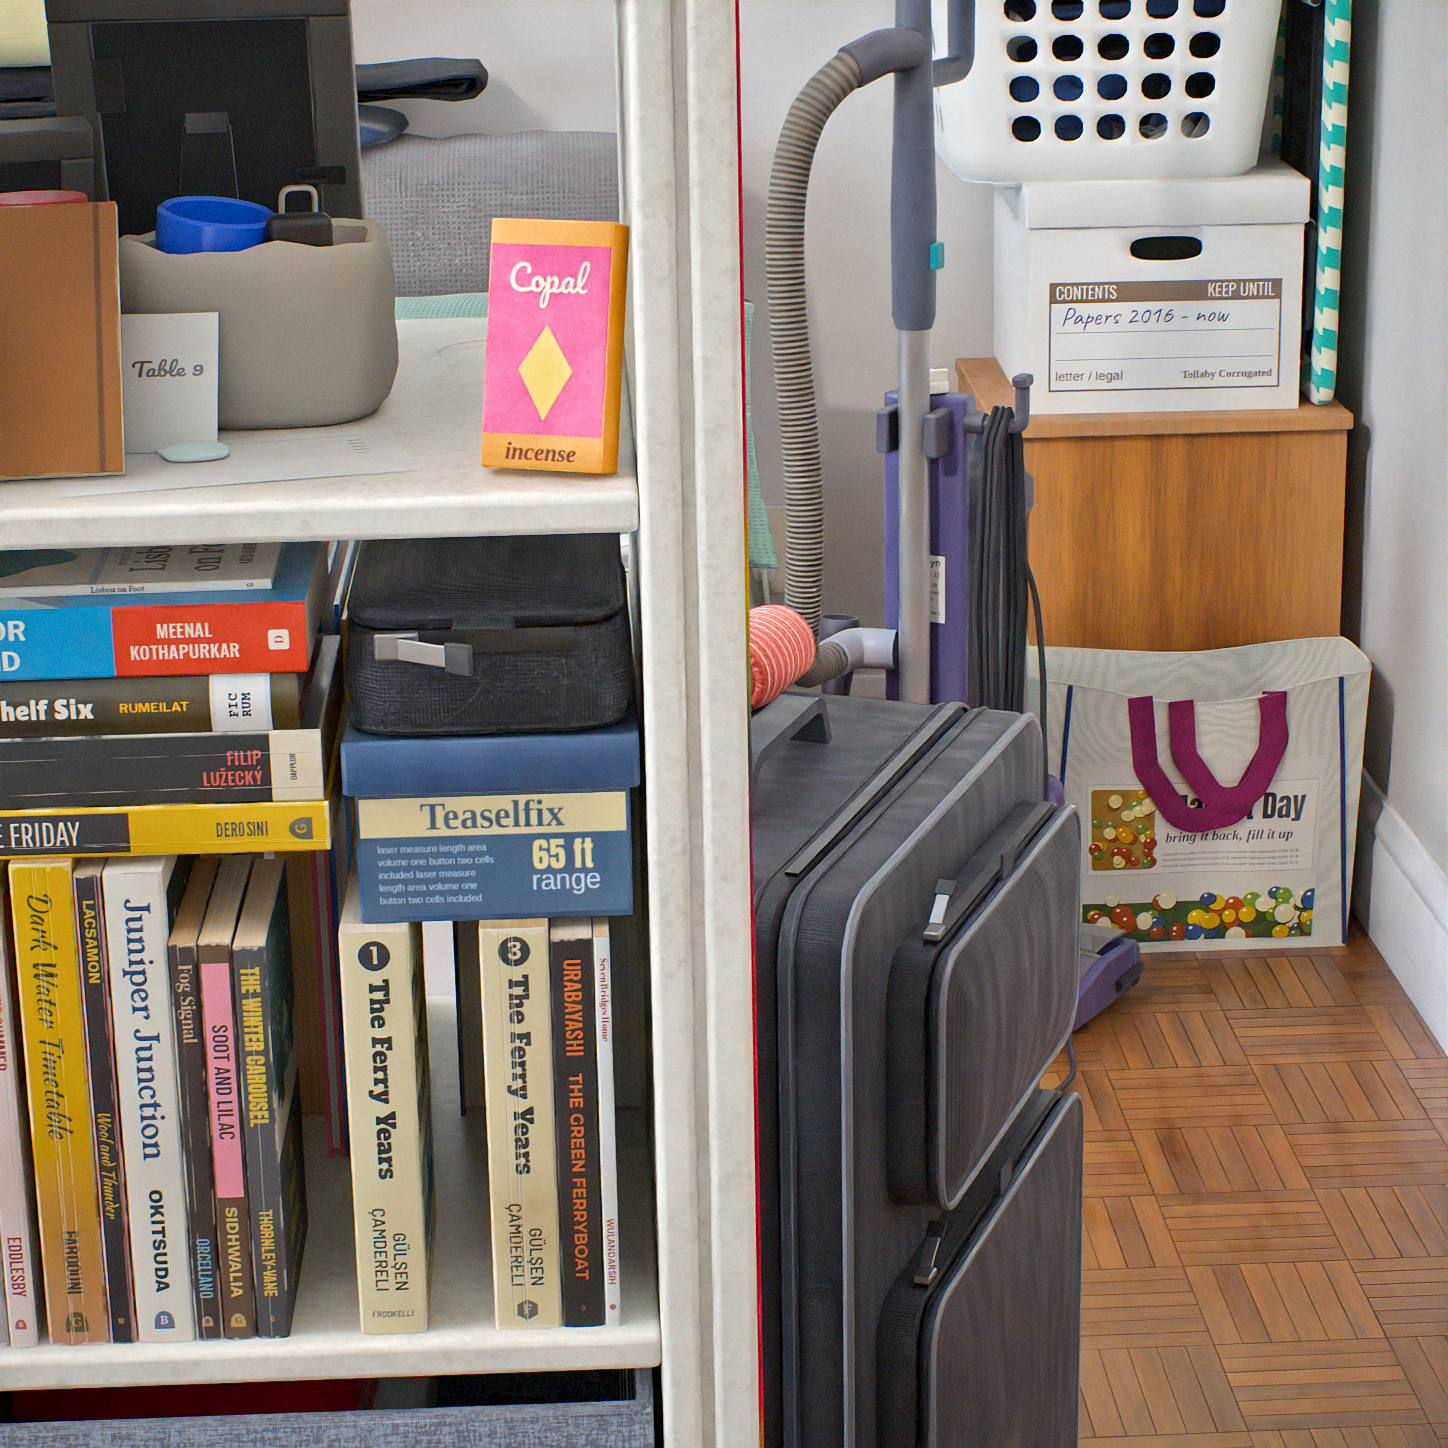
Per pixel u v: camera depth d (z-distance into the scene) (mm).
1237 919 3786
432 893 1315
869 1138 2063
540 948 1314
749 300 3874
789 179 3169
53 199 1316
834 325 4188
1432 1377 2832
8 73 3793
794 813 2169
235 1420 1362
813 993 2019
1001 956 2150
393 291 1393
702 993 1314
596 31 4068
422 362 1506
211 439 1333
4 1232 1339
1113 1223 3129
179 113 1451
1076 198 3733
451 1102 1585
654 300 1228
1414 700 3663
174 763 1291
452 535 1255
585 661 1287
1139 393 3806
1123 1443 2736
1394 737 3760
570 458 1270
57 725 1284
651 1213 1467
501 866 1313
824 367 4203
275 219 1351
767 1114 2053
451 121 4092
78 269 1295
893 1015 2066
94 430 1286
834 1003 2017
